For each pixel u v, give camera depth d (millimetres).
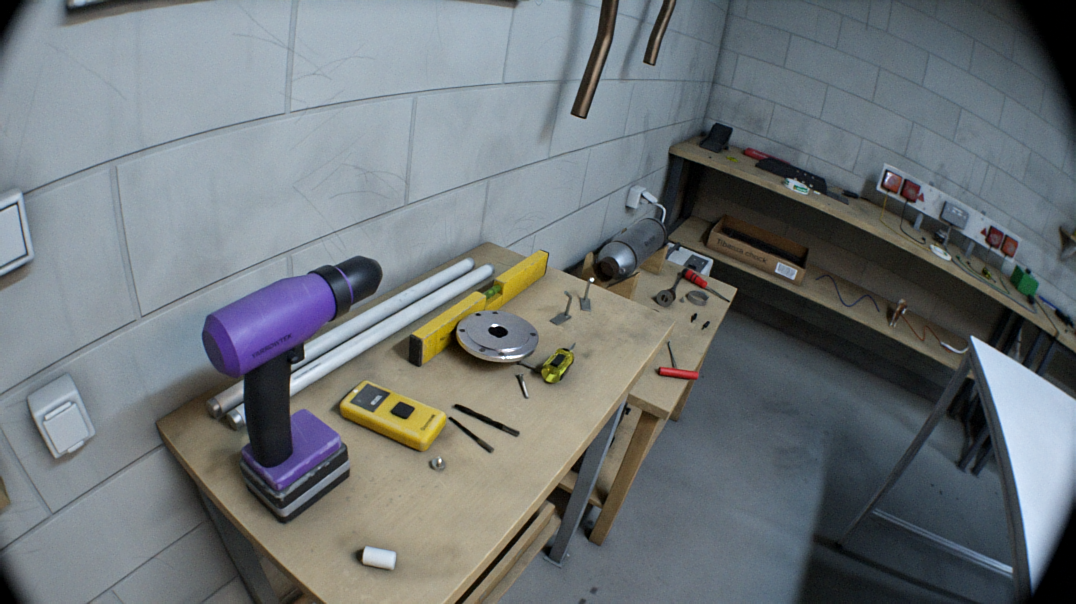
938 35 1698
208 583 751
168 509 634
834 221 2427
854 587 1355
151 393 564
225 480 534
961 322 2152
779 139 2434
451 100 882
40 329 388
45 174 343
